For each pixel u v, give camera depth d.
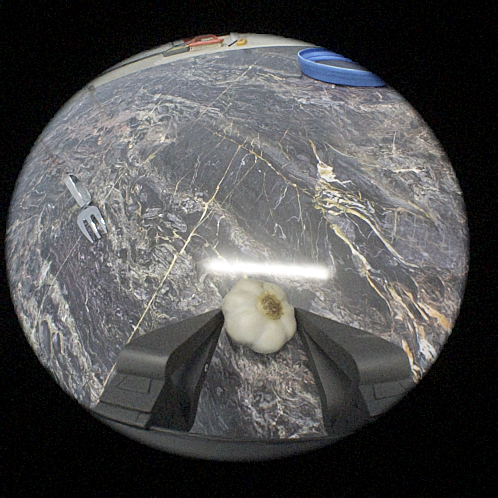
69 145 0.350
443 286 0.128
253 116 0.266
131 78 0.500
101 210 0.231
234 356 0.135
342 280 0.146
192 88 0.355
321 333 0.088
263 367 0.129
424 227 0.152
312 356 0.099
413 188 0.171
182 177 0.230
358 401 0.054
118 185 0.247
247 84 0.323
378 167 0.189
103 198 0.241
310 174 0.199
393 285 0.137
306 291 0.147
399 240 0.151
